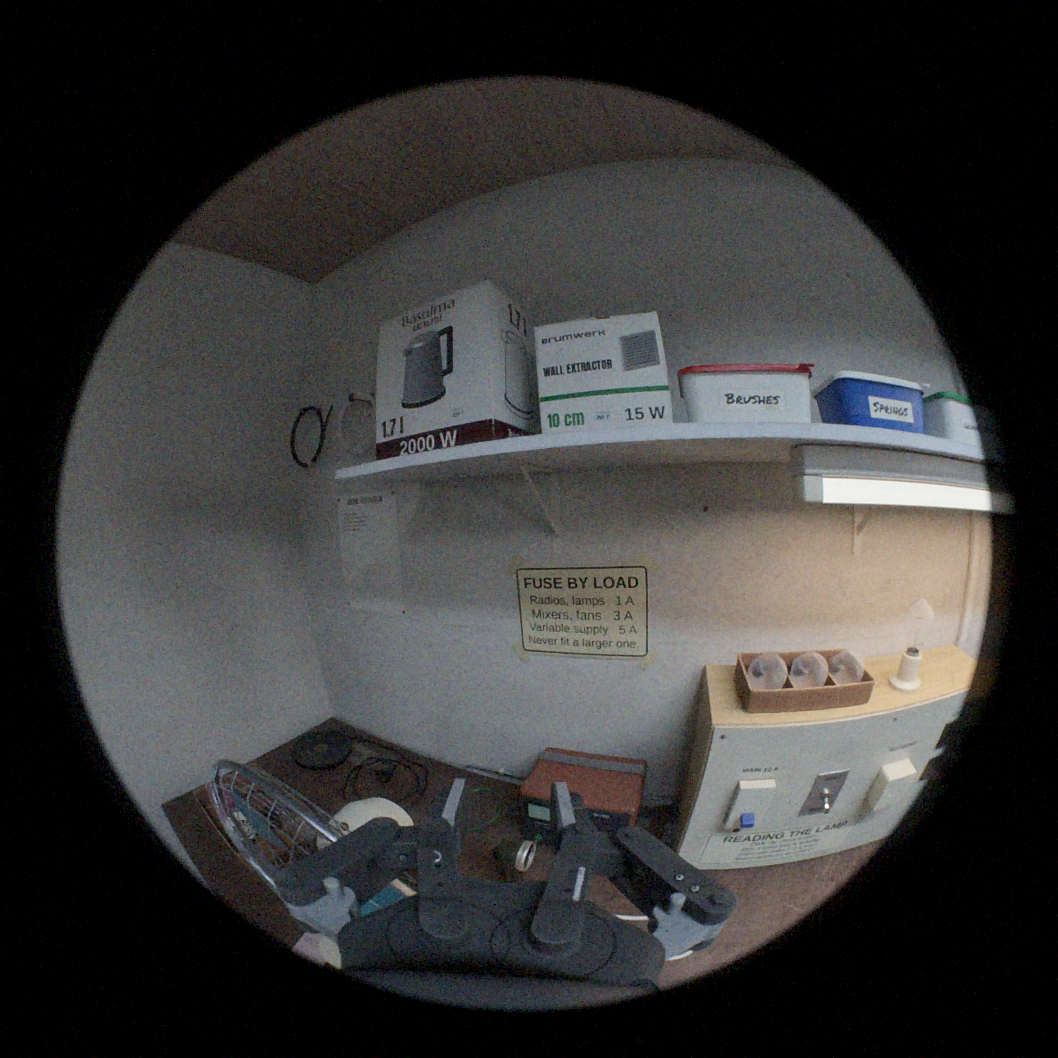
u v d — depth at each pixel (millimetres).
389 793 647
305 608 931
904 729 244
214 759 566
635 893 80
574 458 453
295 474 899
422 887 65
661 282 492
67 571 264
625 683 604
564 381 419
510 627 681
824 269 351
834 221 294
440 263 652
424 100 245
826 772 302
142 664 441
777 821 331
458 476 623
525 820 515
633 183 460
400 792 655
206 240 402
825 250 335
